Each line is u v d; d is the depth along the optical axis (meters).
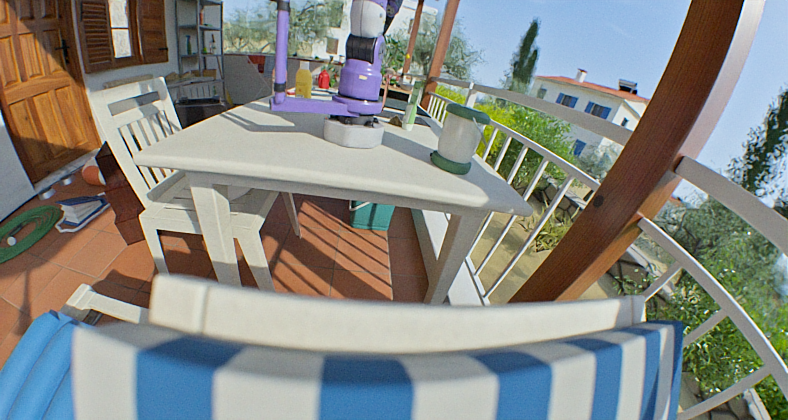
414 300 1.040
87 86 1.022
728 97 0.154
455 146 0.448
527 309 0.160
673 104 0.218
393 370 0.102
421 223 1.395
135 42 1.368
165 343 0.081
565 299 0.459
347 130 0.447
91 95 0.313
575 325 0.166
